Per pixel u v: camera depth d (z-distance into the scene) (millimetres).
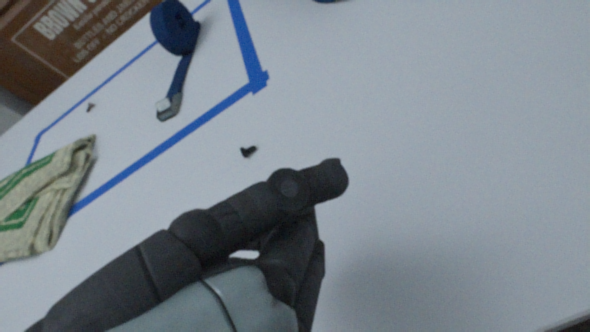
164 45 480
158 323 84
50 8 888
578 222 163
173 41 473
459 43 257
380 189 228
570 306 149
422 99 248
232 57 433
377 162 240
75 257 380
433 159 219
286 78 349
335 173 132
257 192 117
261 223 115
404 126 244
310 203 129
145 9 952
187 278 96
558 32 220
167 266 94
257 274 100
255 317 92
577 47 208
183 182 348
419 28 287
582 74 198
